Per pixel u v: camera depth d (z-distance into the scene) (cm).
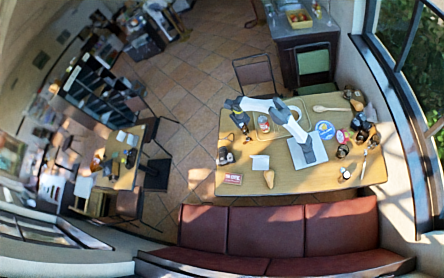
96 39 493.1
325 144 105.6
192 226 144.6
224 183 122.0
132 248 130.0
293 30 142.6
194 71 308.3
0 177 300.4
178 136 254.8
